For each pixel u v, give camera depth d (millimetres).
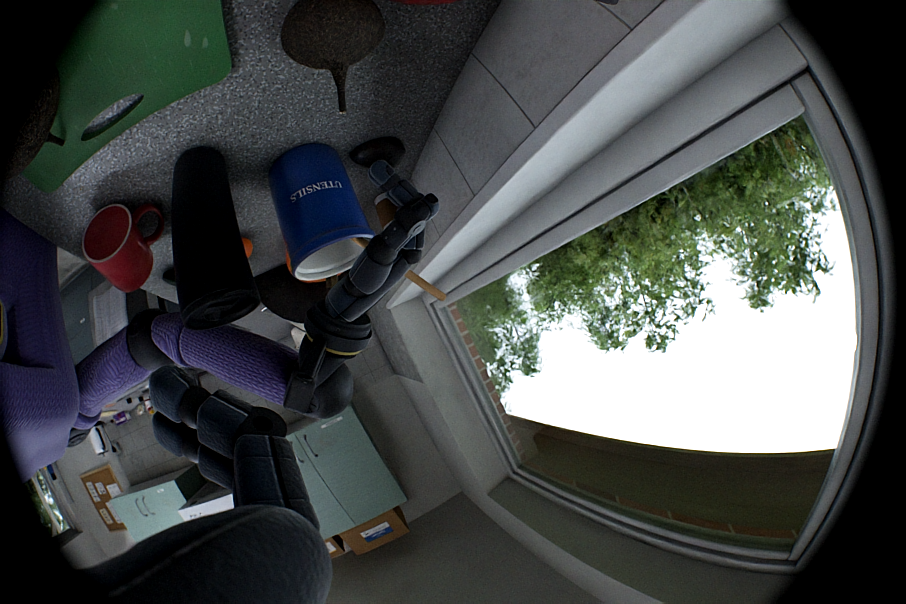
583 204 386
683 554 285
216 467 55
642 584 290
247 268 209
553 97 201
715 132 166
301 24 103
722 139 163
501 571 851
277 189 287
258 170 284
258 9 93
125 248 153
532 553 894
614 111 198
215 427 53
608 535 542
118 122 77
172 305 868
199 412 52
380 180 183
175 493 760
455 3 164
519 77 218
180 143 163
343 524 1120
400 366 1465
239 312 234
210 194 185
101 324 604
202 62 101
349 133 316
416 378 1225
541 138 235
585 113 191
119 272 158
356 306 208
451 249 553
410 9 160
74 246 112
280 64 162
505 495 1034
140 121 102
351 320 219
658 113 213
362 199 515
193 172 175
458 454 1208
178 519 699
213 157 197
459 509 1504
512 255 616
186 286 158
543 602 572
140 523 514
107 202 130
